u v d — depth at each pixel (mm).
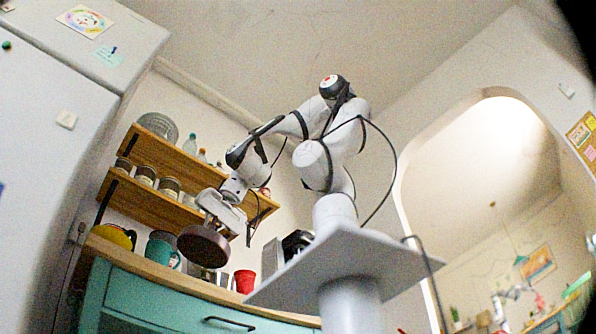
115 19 802
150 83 1948
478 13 1705
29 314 326
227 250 943
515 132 2569
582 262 2408
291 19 1871
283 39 1981
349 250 517
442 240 3983
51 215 393
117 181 1131
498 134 2598
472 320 3659
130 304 660
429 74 2158
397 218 1875
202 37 1928
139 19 904
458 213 3538
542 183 3224
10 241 311
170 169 1521
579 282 1602
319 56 2083
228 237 1419
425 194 3222
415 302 1492
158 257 806
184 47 1970
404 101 2278
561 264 2747
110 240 719
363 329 504
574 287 1635
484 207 3496
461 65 1903
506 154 2805
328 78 971
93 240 651
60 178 438
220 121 2292
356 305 540
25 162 391
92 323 553
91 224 1104
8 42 423
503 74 1548
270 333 911
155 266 745
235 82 2213
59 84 524
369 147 2386
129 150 1408
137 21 888
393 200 1967
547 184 3250
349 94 943
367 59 2097
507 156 2828
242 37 1954
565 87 1060
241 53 2045
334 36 1967
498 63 1606
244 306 875
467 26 1809
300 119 1046
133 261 705
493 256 3876
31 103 446
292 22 1888
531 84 1329
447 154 2797
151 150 1424
